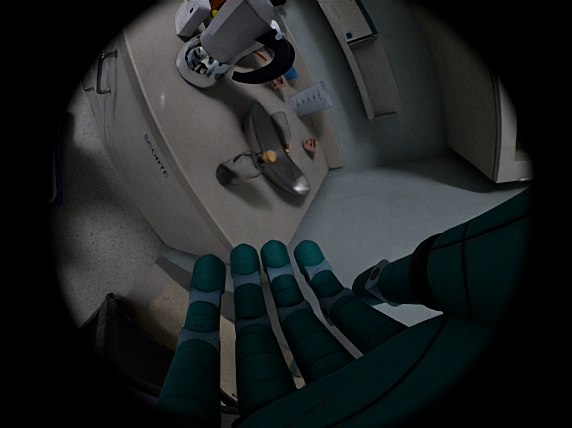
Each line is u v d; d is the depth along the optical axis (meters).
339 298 0.079
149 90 0.134
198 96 0.201
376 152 0.582
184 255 0.646
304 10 0.330
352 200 0.480
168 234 0.544
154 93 0.140
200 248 0.422
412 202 0.351
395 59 0.345
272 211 0.336
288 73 0.435
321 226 0.439
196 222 0.319
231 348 1.021
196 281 0.067
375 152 0.584
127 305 0.526
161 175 0.274
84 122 0.370
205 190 0.212
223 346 0.968
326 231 0.412
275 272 0.105
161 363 0.455
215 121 0.231
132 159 0.315
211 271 0.072
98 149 0.473
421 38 0.252
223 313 0.294
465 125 0.263
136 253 0.646
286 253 0.118
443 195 0.310
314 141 0.468
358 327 0.053
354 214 0.420
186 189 0.205
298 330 0.060
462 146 0.313
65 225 0.316
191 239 0.414
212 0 0.163
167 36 0.131
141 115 0.192
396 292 0.052
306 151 0.515
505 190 0.191
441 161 0.428
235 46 0.146
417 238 0.264
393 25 0.266
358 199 0.471
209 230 0.311
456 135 0.331
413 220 0.305
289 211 0.390
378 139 0.549
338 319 0.066
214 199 0.224
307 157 0.515
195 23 0.136
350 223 0.397
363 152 0.607
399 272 0.052
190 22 0.129
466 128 0.263
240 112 0.280
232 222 0.248
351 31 0.304
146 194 0.406
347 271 0.285
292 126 0.455
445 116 0.364
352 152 0.627
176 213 0.351
